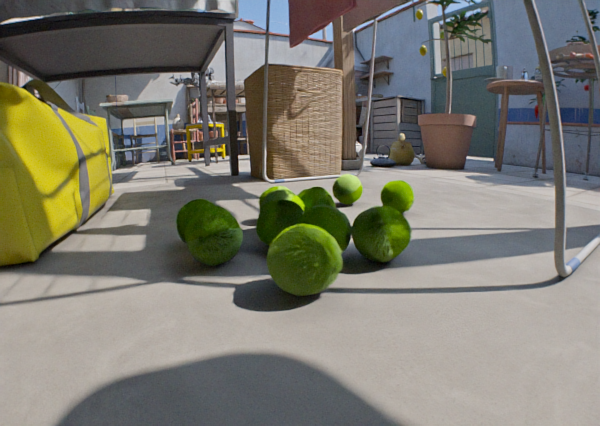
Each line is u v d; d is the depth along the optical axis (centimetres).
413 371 19.1
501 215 60.7
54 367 18.6
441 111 348.5
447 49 163.3
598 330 18.7
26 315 25.2
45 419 13.6
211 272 37.8
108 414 15.2
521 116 250.3
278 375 19.8
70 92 330.8
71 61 156.5
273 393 18.1
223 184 123.8
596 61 41.8
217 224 36.6
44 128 46.3
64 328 23.9
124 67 194.4
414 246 44.4
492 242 43.9
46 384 16.7
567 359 16.7
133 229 59.1
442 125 164.9
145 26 121.6
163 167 274.6
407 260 39.3
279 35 482.1
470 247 42.5
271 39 480.5
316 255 27.6
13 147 38.3
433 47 333.7
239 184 121.6
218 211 37.8
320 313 27.9
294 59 507.3
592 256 34.0
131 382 18.4
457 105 323.9
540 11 198.2
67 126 55.9
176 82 314.4
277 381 19.2
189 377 19.4
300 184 115.2
